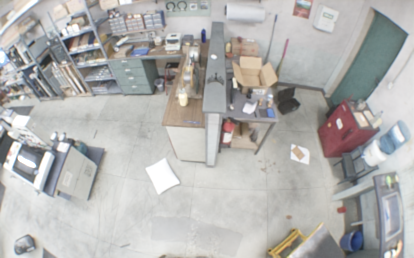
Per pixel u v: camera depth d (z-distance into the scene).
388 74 1.067
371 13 1.094
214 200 1.800
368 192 1.333
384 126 1.206
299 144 2.156
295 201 1.704
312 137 2.208
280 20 1.846
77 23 1.660
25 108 2.987
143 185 1.923
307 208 1.628
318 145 2.121
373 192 1.238
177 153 1.884
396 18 0.647
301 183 1.827
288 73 2.605
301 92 2.775
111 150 2.217
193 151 1.792
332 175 1.827
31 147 1.279
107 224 1.612
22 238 1.069
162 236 1.565
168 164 2.083
